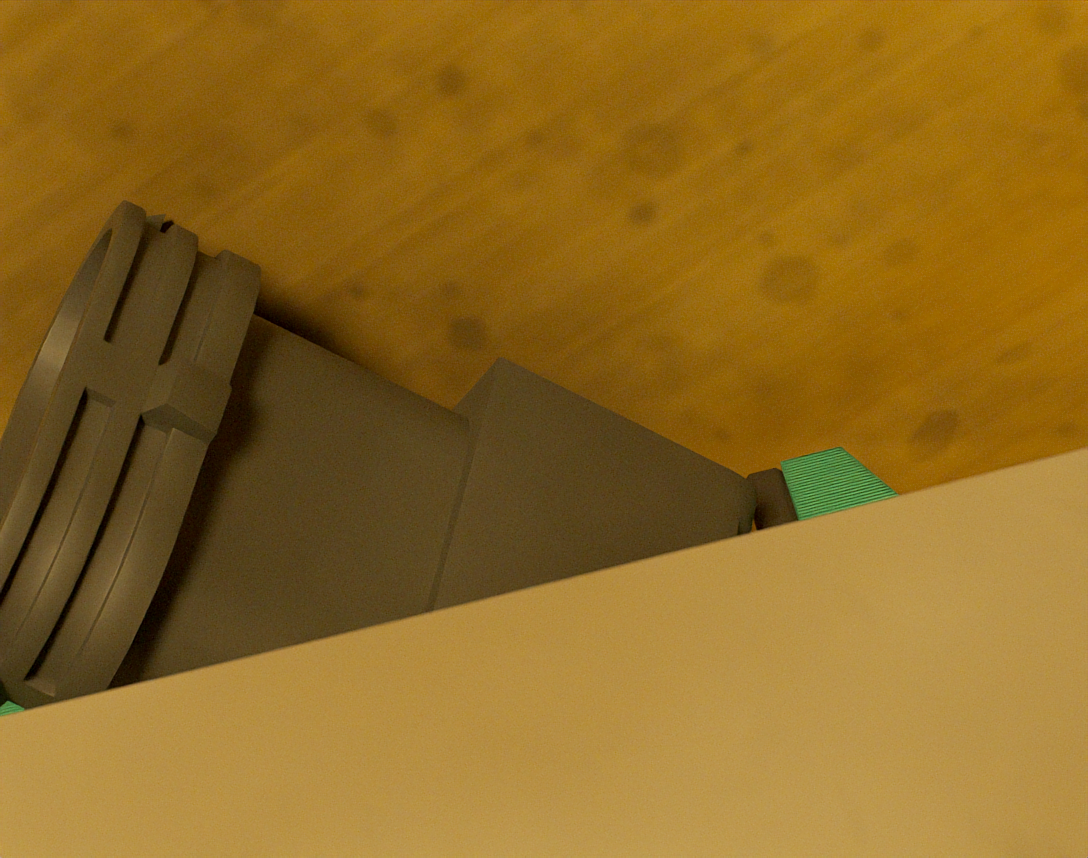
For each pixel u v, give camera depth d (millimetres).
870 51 123
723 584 65
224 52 118
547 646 64
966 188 129
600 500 121
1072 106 126
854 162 127
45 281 125
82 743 65
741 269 131
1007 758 55
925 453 141
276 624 111
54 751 65
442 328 131
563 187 126
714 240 129
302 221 125
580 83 122
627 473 122
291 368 117
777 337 134
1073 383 139
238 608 110
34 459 106
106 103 119
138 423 110
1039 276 133
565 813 57
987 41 123
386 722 63
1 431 131
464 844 57
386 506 116
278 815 60
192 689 67
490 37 119
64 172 121
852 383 137
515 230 127
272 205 124
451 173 124
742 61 122
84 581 106
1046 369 138
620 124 124
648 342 133
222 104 120
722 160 126
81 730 66
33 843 62
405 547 115
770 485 133
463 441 120
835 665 60
